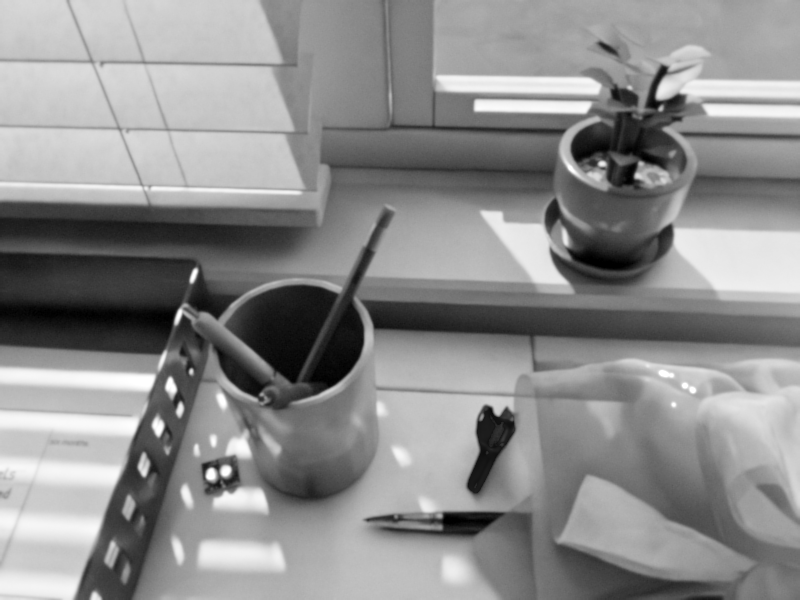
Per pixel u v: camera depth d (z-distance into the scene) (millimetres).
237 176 432
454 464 400
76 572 357
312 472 362
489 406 388
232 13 367
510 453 404
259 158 433
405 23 429
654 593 350
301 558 366
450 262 449
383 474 397
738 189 489
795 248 450
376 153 503
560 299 437
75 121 405
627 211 385
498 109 456
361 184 503
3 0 377
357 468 384
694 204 480
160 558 368
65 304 466
